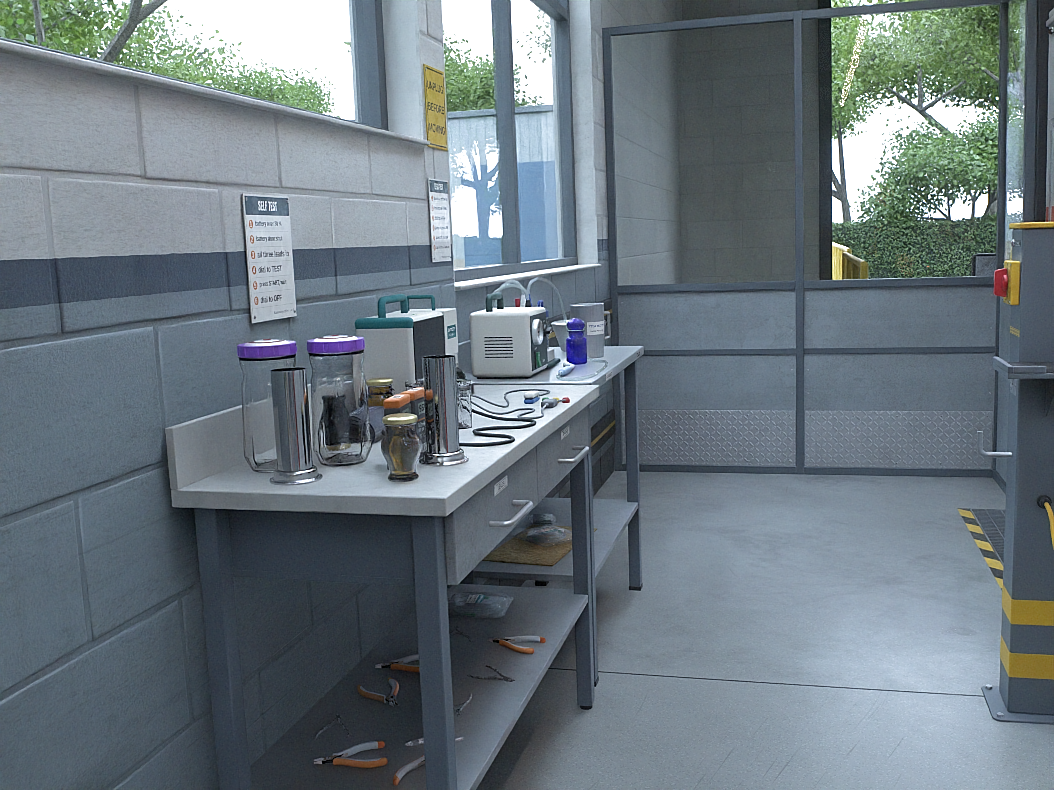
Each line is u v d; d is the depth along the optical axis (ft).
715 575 12.530
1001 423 16.274
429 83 9.362
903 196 82.891
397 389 7.300
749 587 12.050
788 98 26.961
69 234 4.784
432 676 5.350
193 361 5.777
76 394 4.835
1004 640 8.750
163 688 5.484
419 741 6.314
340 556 5.536
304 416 5.514
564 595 8.902
